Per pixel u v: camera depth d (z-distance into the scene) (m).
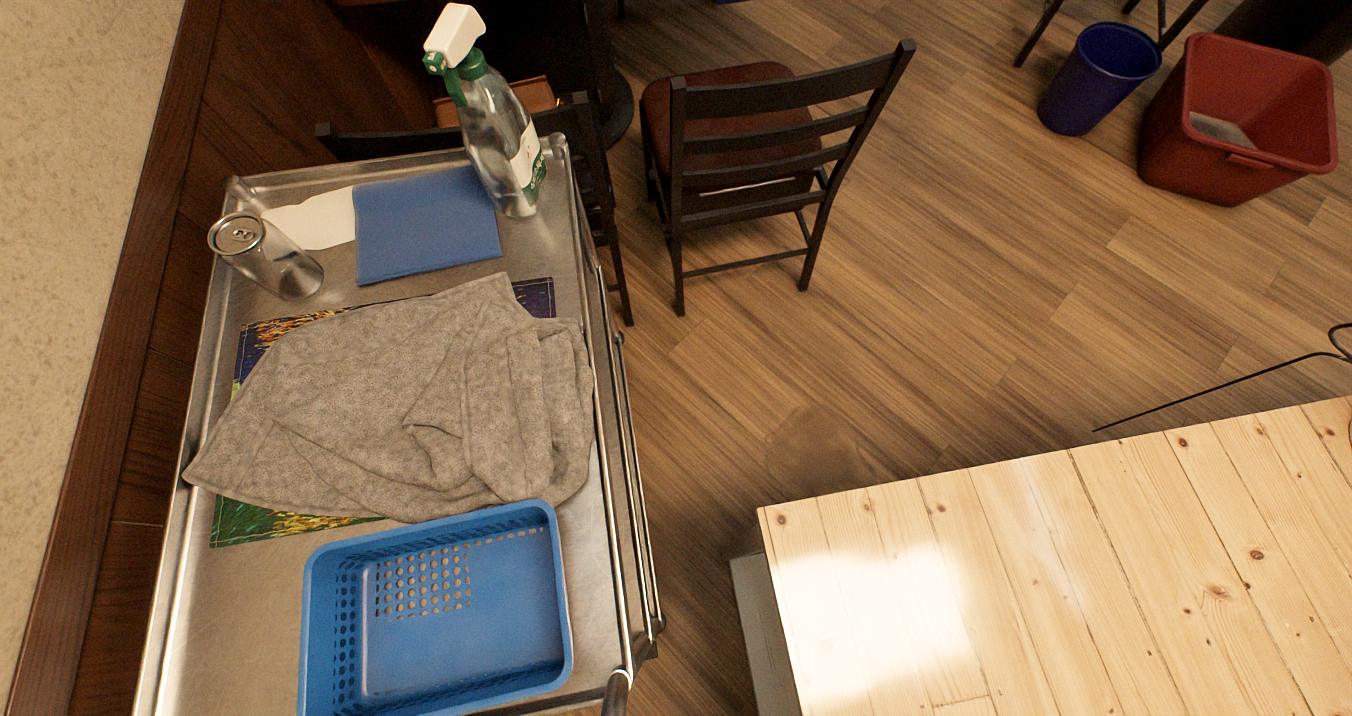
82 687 0.509
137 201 0.644
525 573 0.580
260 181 0.763
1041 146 1.907
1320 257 1.739
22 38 0.548
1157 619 0.549
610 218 1.203
